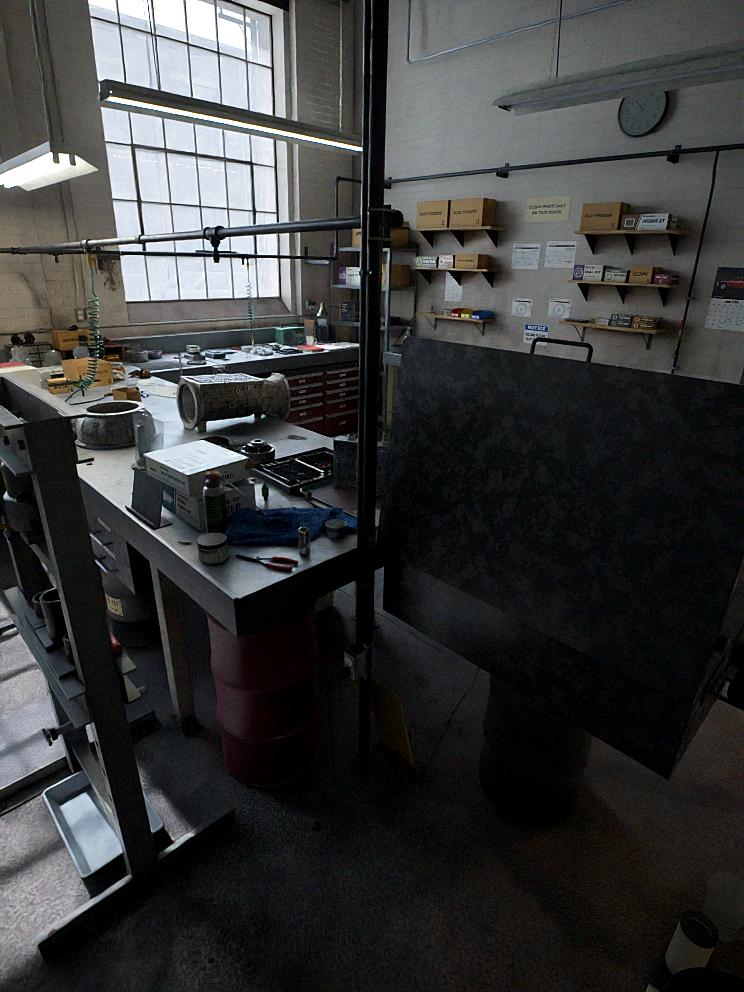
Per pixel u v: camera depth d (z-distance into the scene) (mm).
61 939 1454
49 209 4278
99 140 4376
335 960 1446
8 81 3791
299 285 6039
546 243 4753
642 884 1644
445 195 5347
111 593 2508
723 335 3979
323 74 5471
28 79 3941
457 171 5186
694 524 1062
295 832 1783
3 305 4169
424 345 1478
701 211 3877
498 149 4841
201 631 2750
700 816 1858
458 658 2608
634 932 1520
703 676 1099
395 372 5633
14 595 1650
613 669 1259
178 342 5216
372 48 1193
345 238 6258
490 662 1535
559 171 4515
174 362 4668
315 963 1438
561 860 1713
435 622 1657
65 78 4095
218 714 1927
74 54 4088
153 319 5124
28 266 4210
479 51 4728
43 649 1426
